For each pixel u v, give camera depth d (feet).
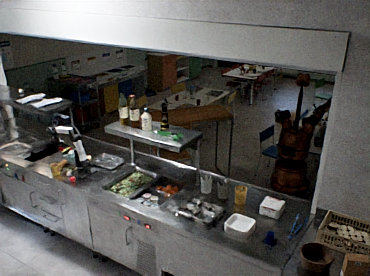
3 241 13.863
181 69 32.157
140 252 11.201
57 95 23.508
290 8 8.444
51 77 22.748
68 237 13.182
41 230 14.444
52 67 22.254
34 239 13.961
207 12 9.571
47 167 12.807
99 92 24.489
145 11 10.576
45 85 22.936
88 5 11.625
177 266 10.499
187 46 10.146
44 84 22.858
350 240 8.653
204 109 16.882
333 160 9.281
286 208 10.548
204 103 21.824
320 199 9.889
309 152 15.632
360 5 7.680
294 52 8.664
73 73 24.304
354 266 7.676
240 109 26.838
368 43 7.871
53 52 22.799
